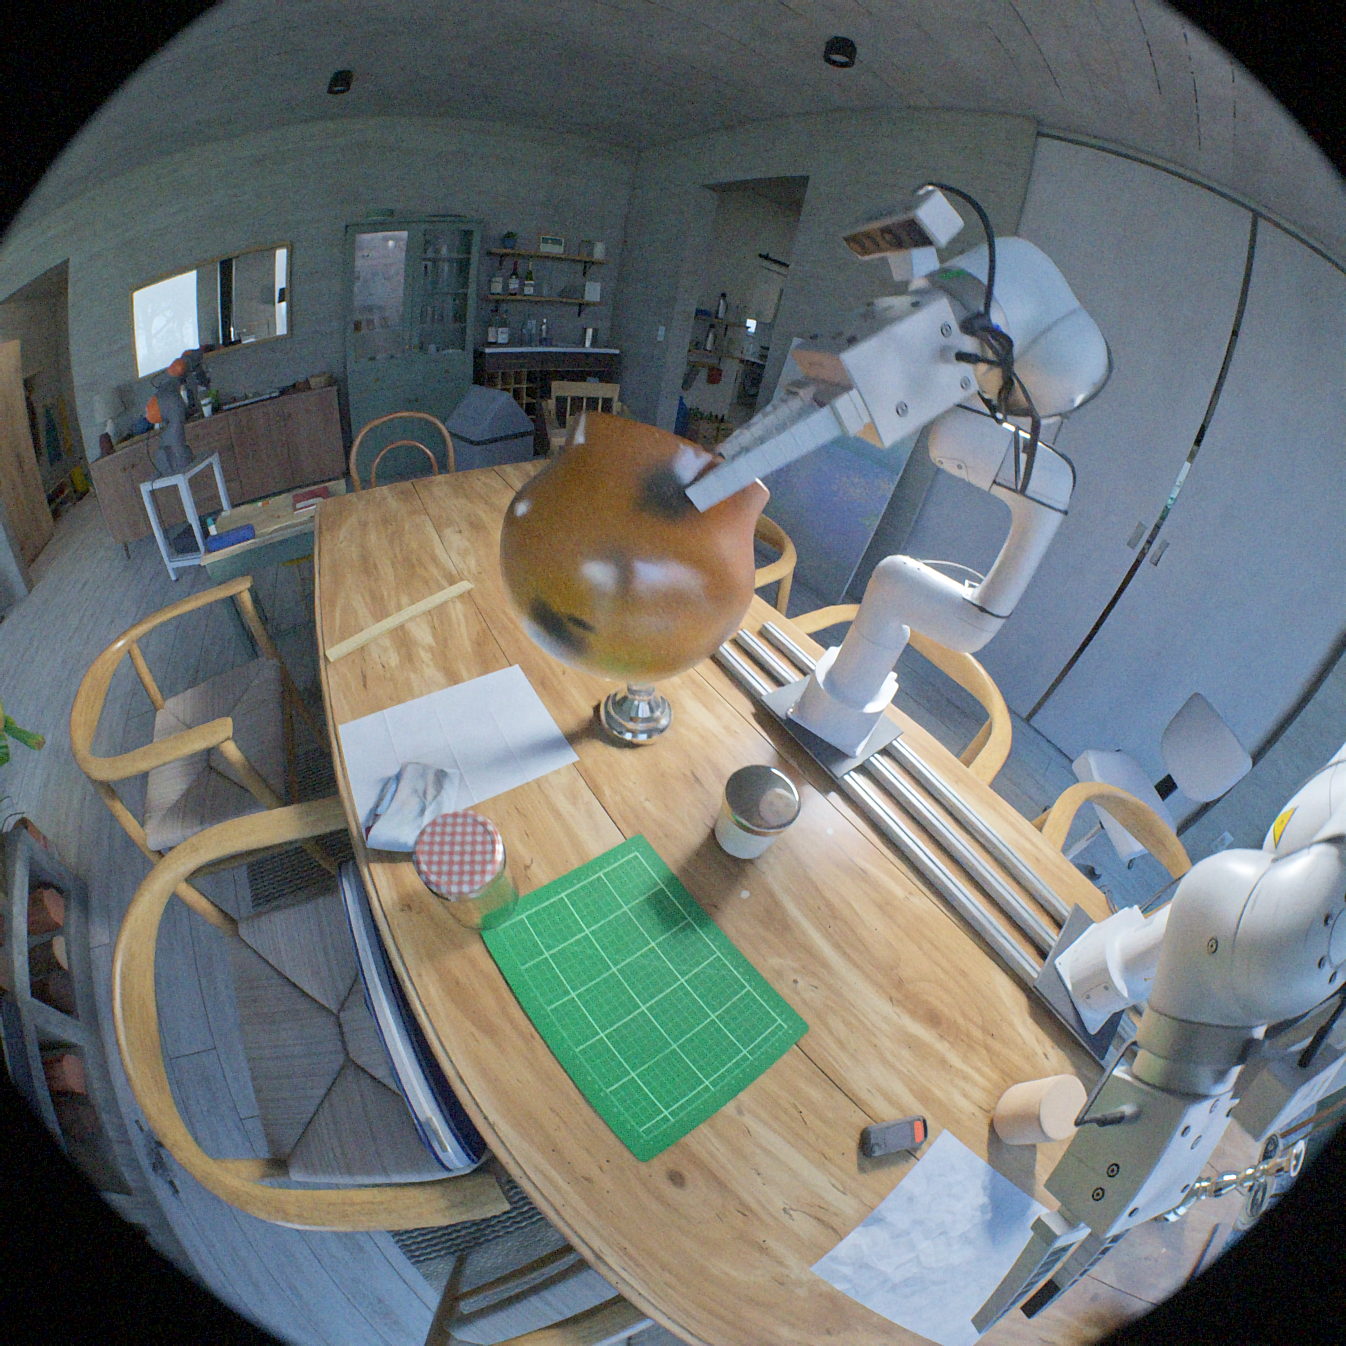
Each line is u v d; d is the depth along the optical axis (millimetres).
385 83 902
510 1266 336
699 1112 298
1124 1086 92
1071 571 1685
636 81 1354
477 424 1957
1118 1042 318
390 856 435
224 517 1230
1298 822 94
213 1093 370
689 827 552
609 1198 218
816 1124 294
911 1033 372
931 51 626
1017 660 2021
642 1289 138
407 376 2581
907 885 524
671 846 528
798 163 1755
